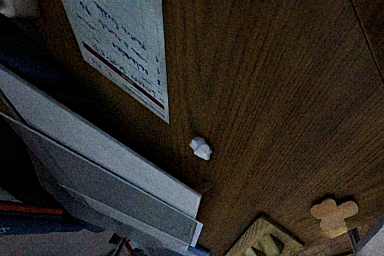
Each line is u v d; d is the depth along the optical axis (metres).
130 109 0.188
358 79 0.129
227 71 0.142
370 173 0.191
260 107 0.159
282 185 0.234
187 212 0.257
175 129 0.197
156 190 0.225
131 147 0.234
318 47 0.119
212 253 0.530
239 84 0.147
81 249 0.514
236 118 0.172
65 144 0.188
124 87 0.169
